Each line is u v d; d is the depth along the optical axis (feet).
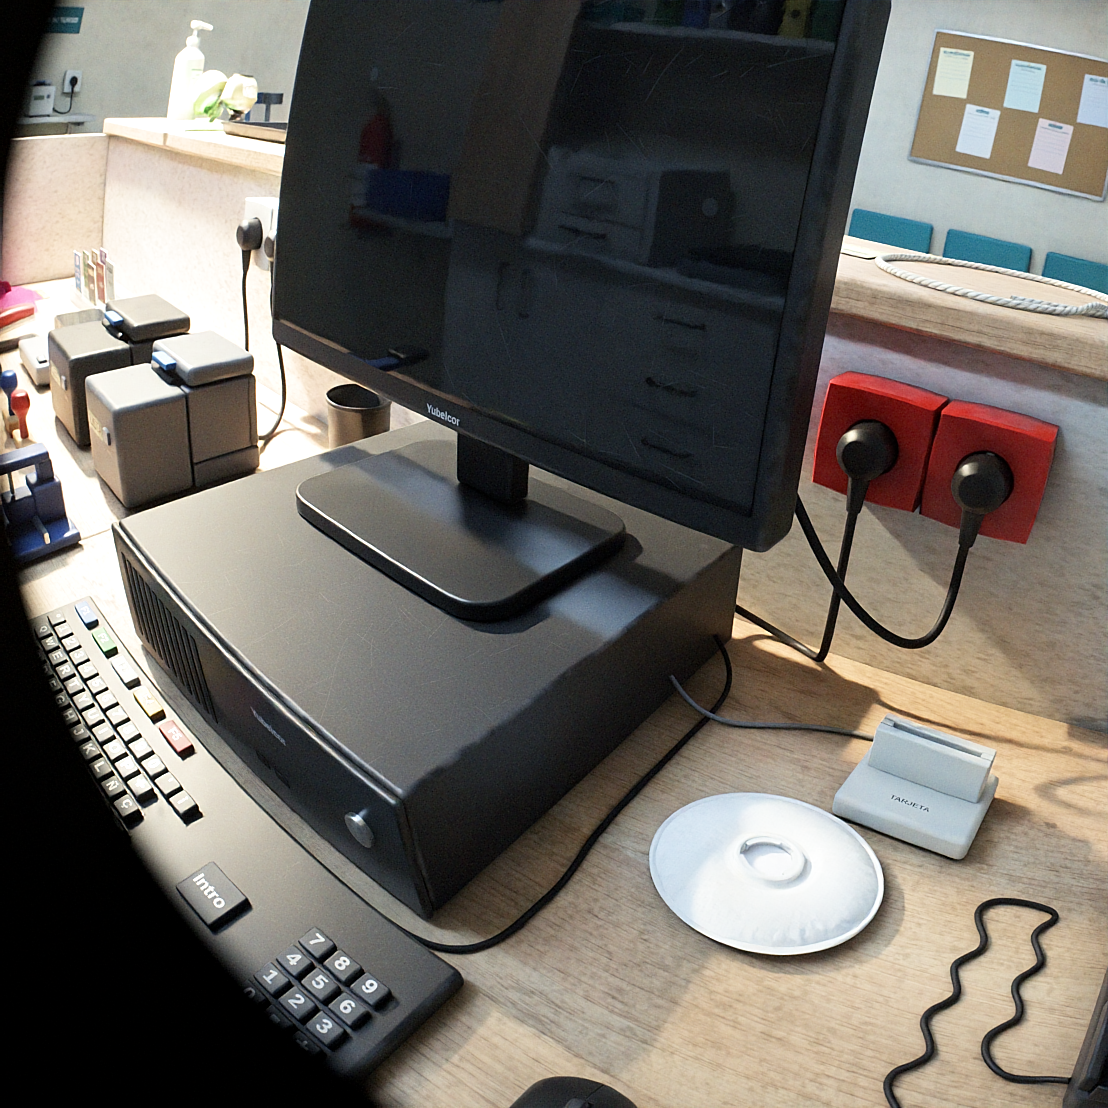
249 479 1.564
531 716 1.250
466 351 1.597
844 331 2.085
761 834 1.392
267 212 2.481
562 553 1.683
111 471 1.587
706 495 1.487
